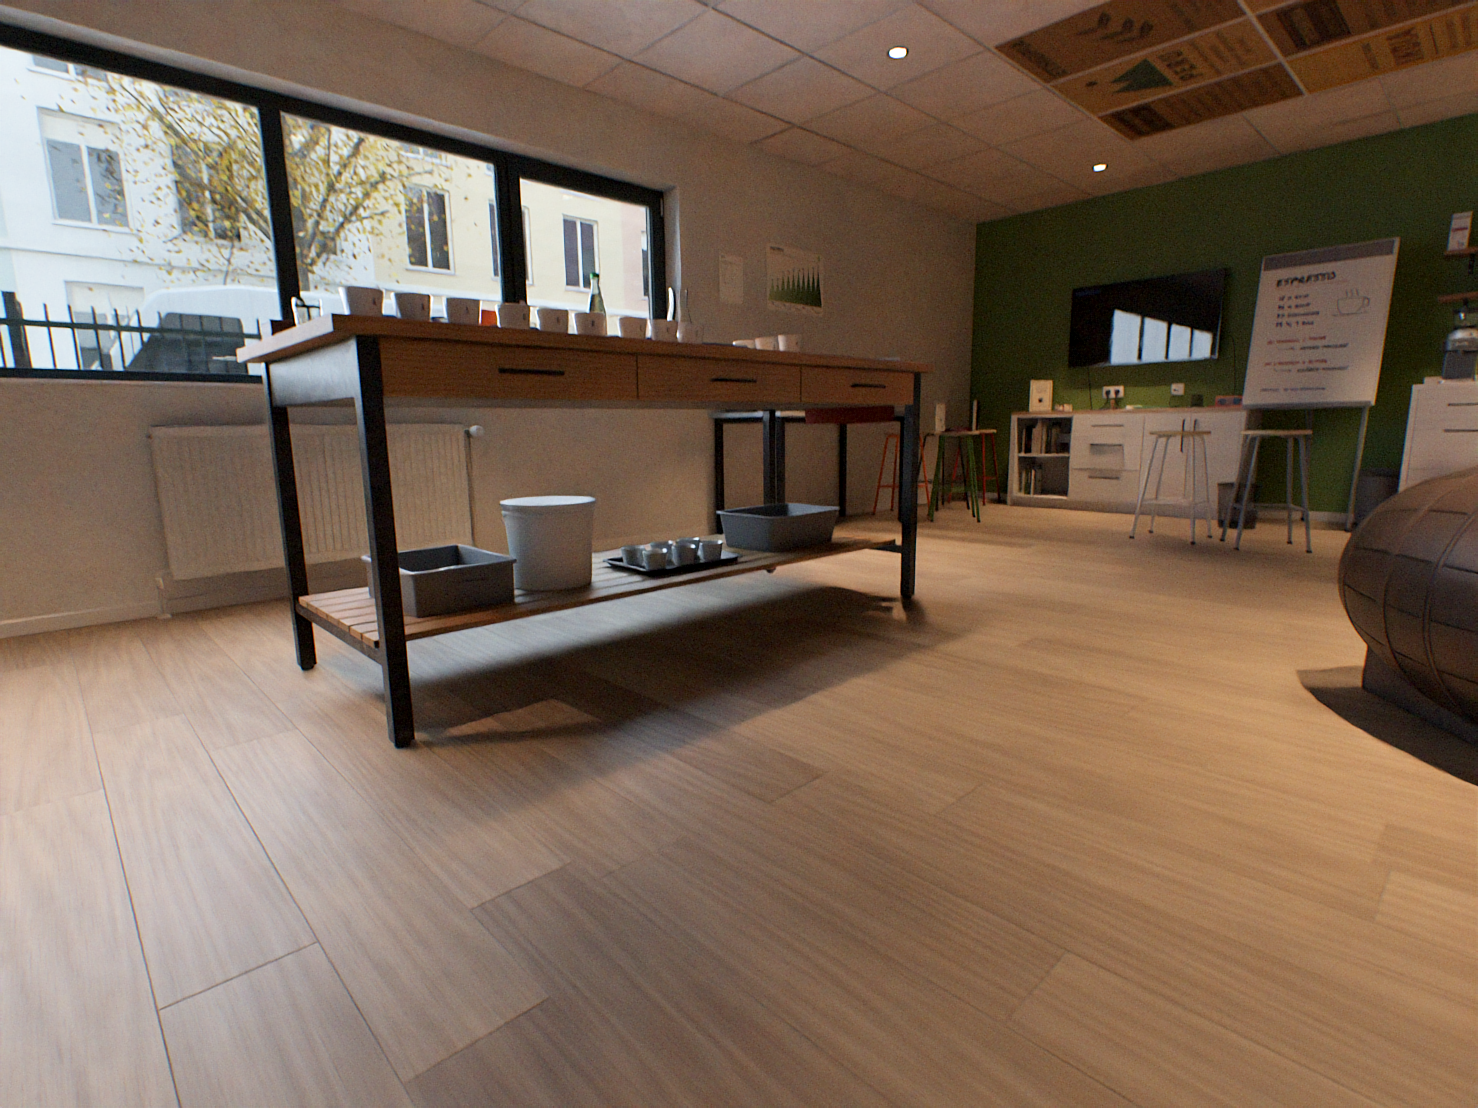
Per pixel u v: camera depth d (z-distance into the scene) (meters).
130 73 2.859
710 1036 0.889
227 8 2.922
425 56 3.437
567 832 1.342
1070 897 1.138
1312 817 1.356
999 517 5.692
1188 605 2.915
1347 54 3.745
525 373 1.762
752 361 2.327
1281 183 5.181
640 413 4.495
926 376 6.542
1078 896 1.140
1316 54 3.740
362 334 1.544
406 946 1.051
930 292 6.435
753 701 1.966
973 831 1.326
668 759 1.630
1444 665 1.568
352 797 1.481
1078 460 5.984
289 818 1.404
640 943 1.050
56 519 2.753
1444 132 4.578
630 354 2.031
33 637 2.692
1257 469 5.496
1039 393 6.376
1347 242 4.970
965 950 1.027
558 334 1.820
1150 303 5.783
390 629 1.655
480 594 2.025
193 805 1.459
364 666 2.306
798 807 1.418
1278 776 1.513
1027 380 6.654
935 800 1.437
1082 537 4.656
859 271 5.749
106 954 1.044
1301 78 4.002
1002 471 6.935
